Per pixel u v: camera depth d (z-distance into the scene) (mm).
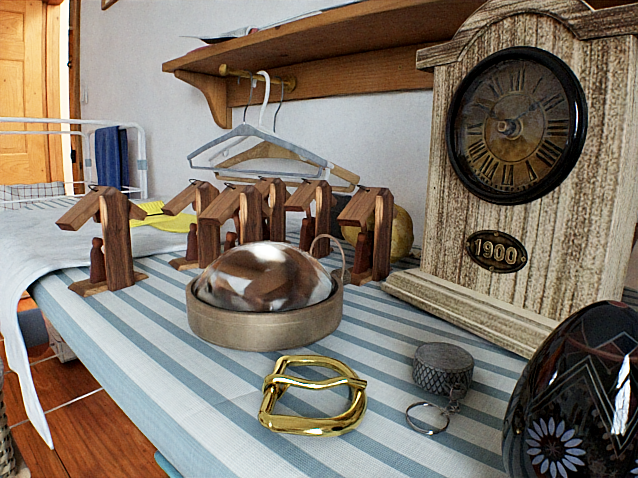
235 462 126
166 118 1176
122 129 1245
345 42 612
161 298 269
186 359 189
